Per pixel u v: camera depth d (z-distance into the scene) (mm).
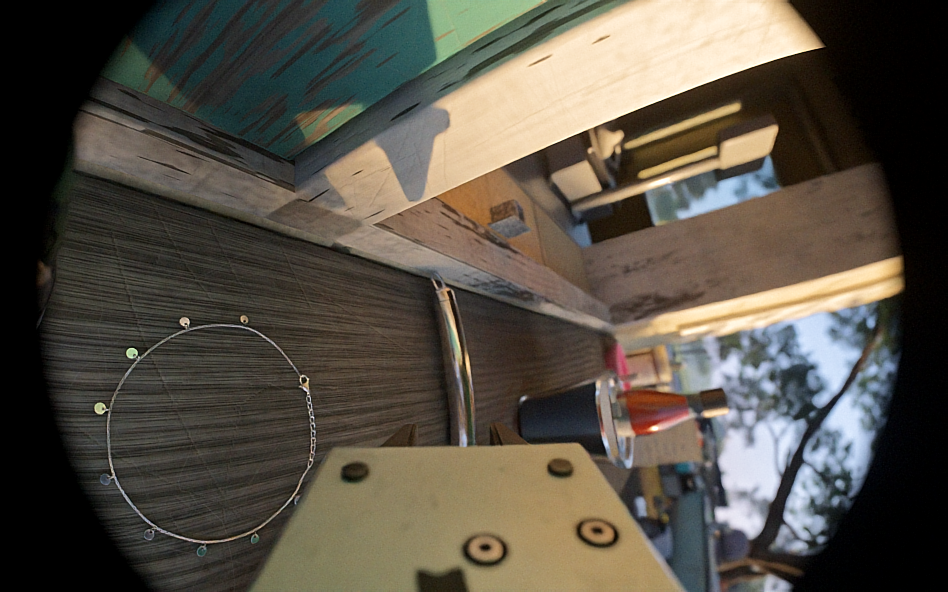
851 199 614
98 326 110
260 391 157
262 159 148
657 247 799
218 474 133
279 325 173
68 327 101
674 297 768
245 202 161
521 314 447
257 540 137
